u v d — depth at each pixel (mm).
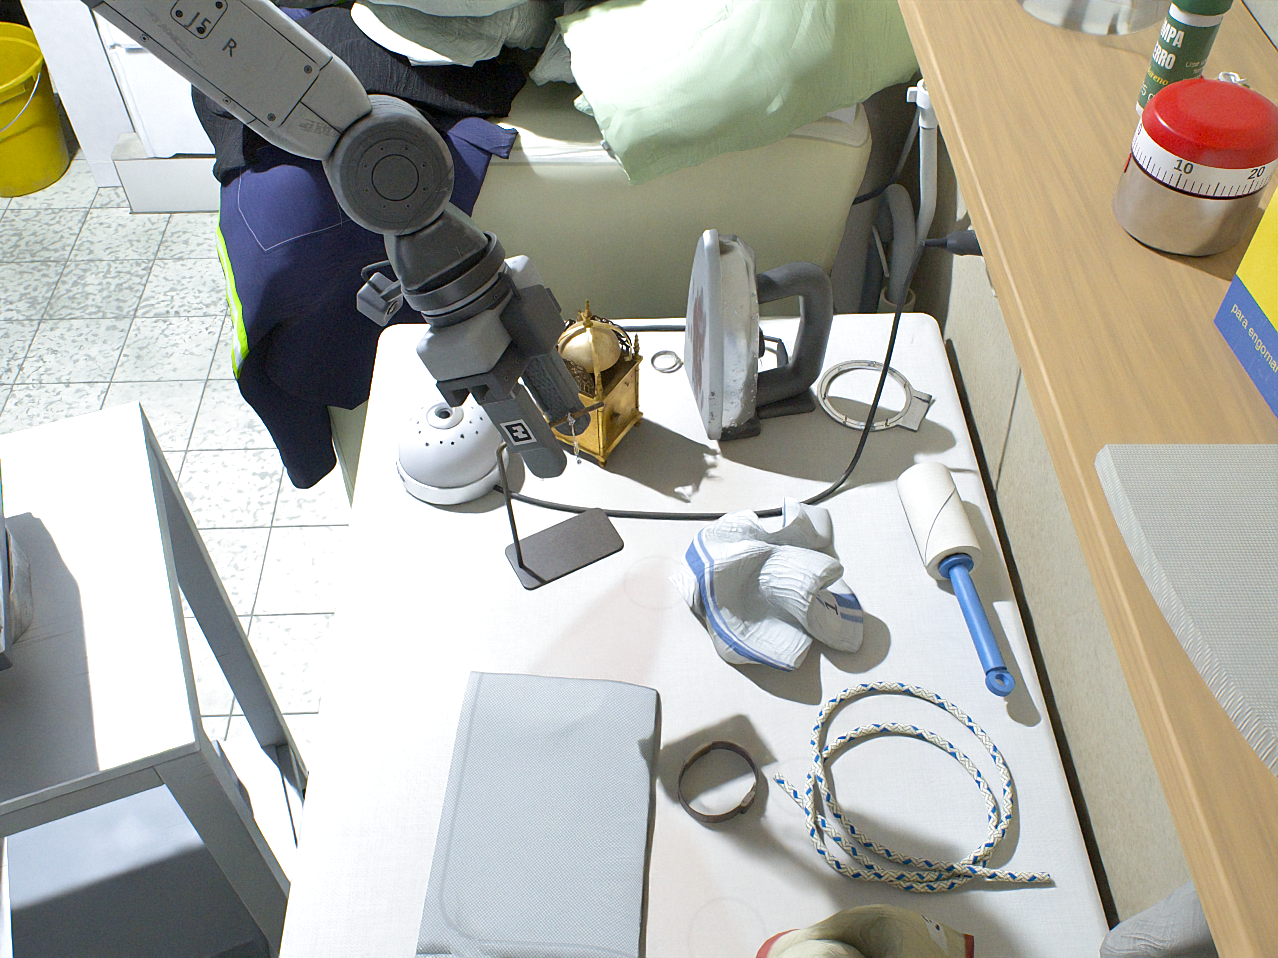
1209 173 525
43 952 1414
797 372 1236
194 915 1443
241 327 1359
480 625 1095
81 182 2929
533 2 1354
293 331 1395
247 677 1573
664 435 1248
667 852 956
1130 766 918
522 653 1076
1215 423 492
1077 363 515
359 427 1642
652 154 1250
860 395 1286
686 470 1217
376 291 820
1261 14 704
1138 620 430
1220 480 457
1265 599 421
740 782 995
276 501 2280
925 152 1235
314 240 1332
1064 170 605
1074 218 580
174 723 998
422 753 1012
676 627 1094
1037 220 579
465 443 1157
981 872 931
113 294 2661
